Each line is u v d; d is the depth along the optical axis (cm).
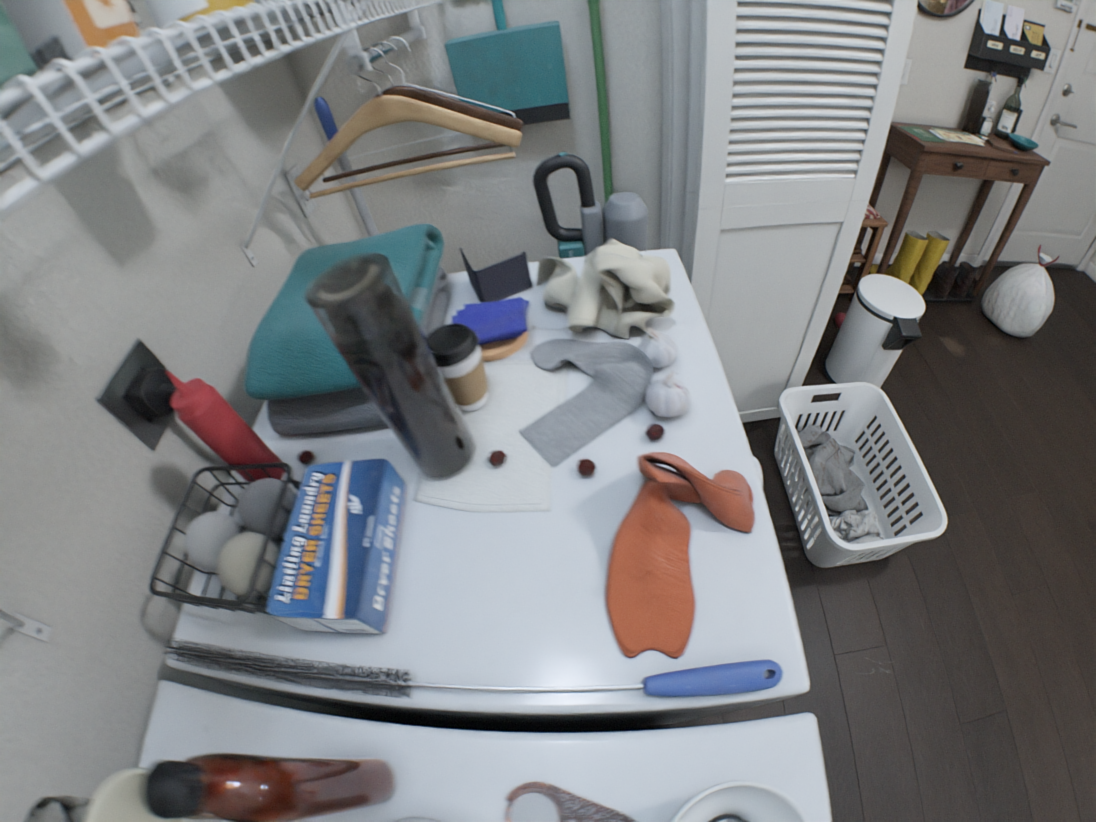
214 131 65.3
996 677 90.0
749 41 67.3
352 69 55.2
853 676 103.5
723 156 86.3
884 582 117.3
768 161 88.0
